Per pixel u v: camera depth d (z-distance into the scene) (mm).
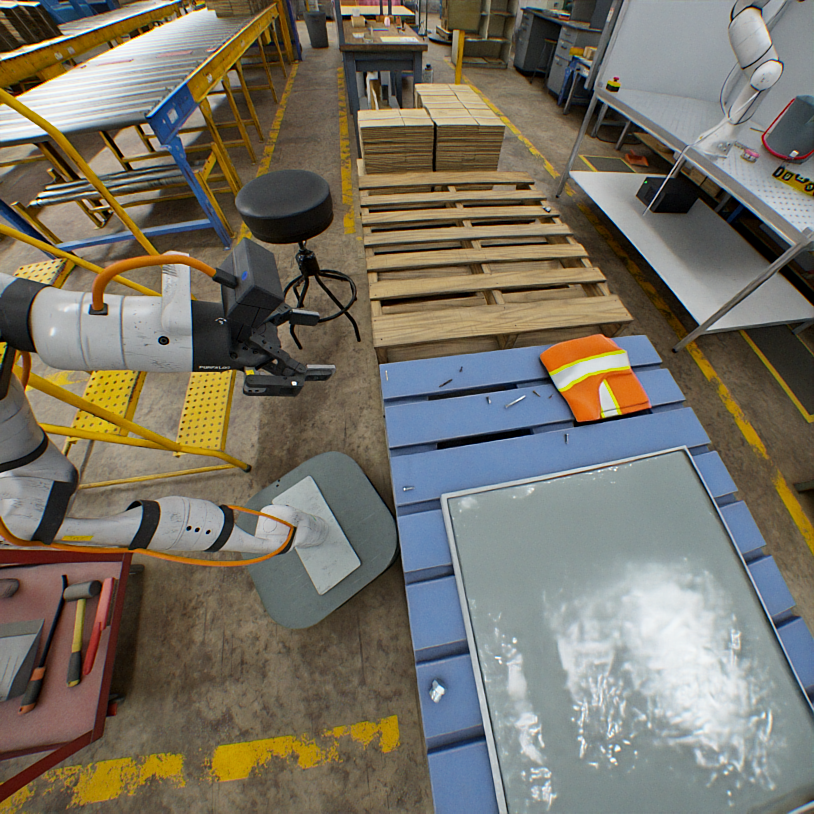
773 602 627
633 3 1459
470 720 530
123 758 811
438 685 538
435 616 617
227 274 235
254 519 939
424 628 605
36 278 836
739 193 1201
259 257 252
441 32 6148
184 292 225
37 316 191
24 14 2522
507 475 772
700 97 1952
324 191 1053
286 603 830
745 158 1348
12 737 719
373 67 2134
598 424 853
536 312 1063
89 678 800
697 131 1512
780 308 1674
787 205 1118
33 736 723
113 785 778
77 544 362
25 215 1630
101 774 788
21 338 197
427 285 1109
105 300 221
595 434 837
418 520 712
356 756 859
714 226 2109
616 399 886
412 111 1677
